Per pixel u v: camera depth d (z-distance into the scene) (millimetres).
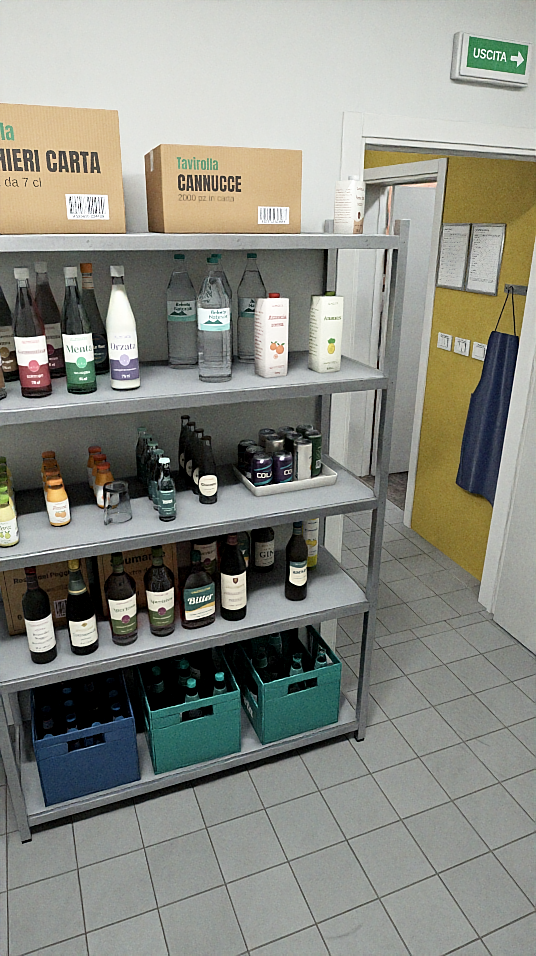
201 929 1671
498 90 2060
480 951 1620
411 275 4227
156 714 1939
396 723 2390
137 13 1614
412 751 2261
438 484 3597
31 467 1947
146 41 1645
